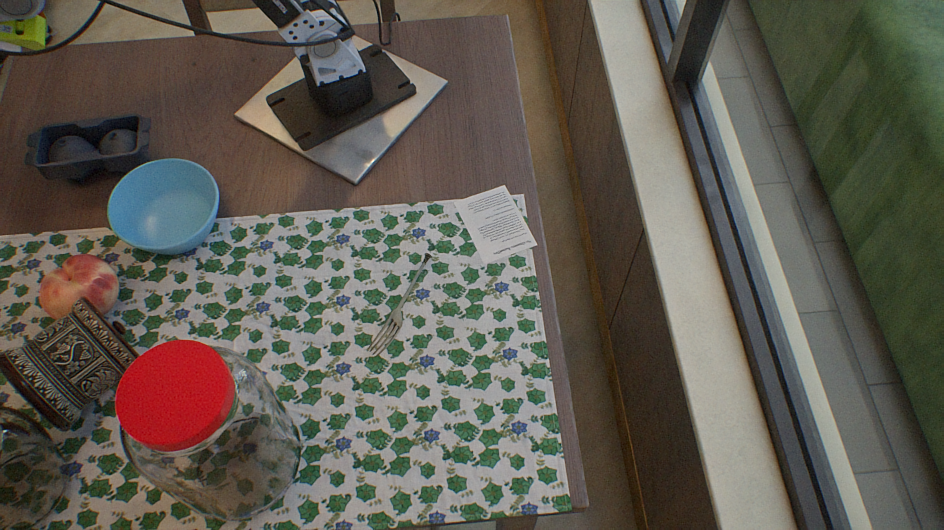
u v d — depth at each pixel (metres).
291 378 0.966
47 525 0.876
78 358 0.873
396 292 1.029
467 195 1.112
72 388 0.872
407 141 1.165
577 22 1.781
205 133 1.177
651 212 1.313
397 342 0.991
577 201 1.963
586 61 1.716
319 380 0.964
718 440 1.106
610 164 1.563
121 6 0.796
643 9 1.577
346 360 0.978
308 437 0.926
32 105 1.210
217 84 1.229
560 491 0.891
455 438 0.924
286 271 1.047
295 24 1.004
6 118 1.196
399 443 0.922
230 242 1.072
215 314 1.014
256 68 1.247
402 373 0.968
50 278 0.960
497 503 0.884
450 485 0.895
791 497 1.058
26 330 1.004
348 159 1.136
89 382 0.883
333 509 0.882
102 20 2.391
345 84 1.120
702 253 1.269
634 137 1.399
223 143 1.166
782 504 1.058
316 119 1.164
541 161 2.088
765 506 1.057
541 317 1.008
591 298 1.868
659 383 1.326
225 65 1.251
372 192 1.116
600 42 1.529
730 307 1.217
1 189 1.125
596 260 1.790
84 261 0.969
